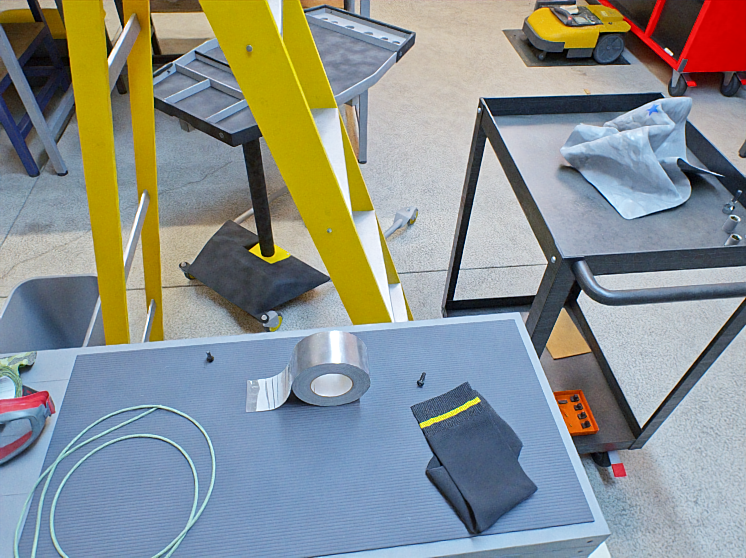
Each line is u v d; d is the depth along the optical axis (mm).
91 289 1472
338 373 586
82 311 1524
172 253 2053
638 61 3380
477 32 3630
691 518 1412
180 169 2435
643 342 1817
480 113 1194
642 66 3331
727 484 1479
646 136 985
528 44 3468
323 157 775
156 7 2667
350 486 567
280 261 1870
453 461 583
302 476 573
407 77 3136
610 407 1487
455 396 643
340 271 935
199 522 538
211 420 616
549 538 539
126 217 2192
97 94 703
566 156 1059
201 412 623
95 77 688
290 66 680
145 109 1052
